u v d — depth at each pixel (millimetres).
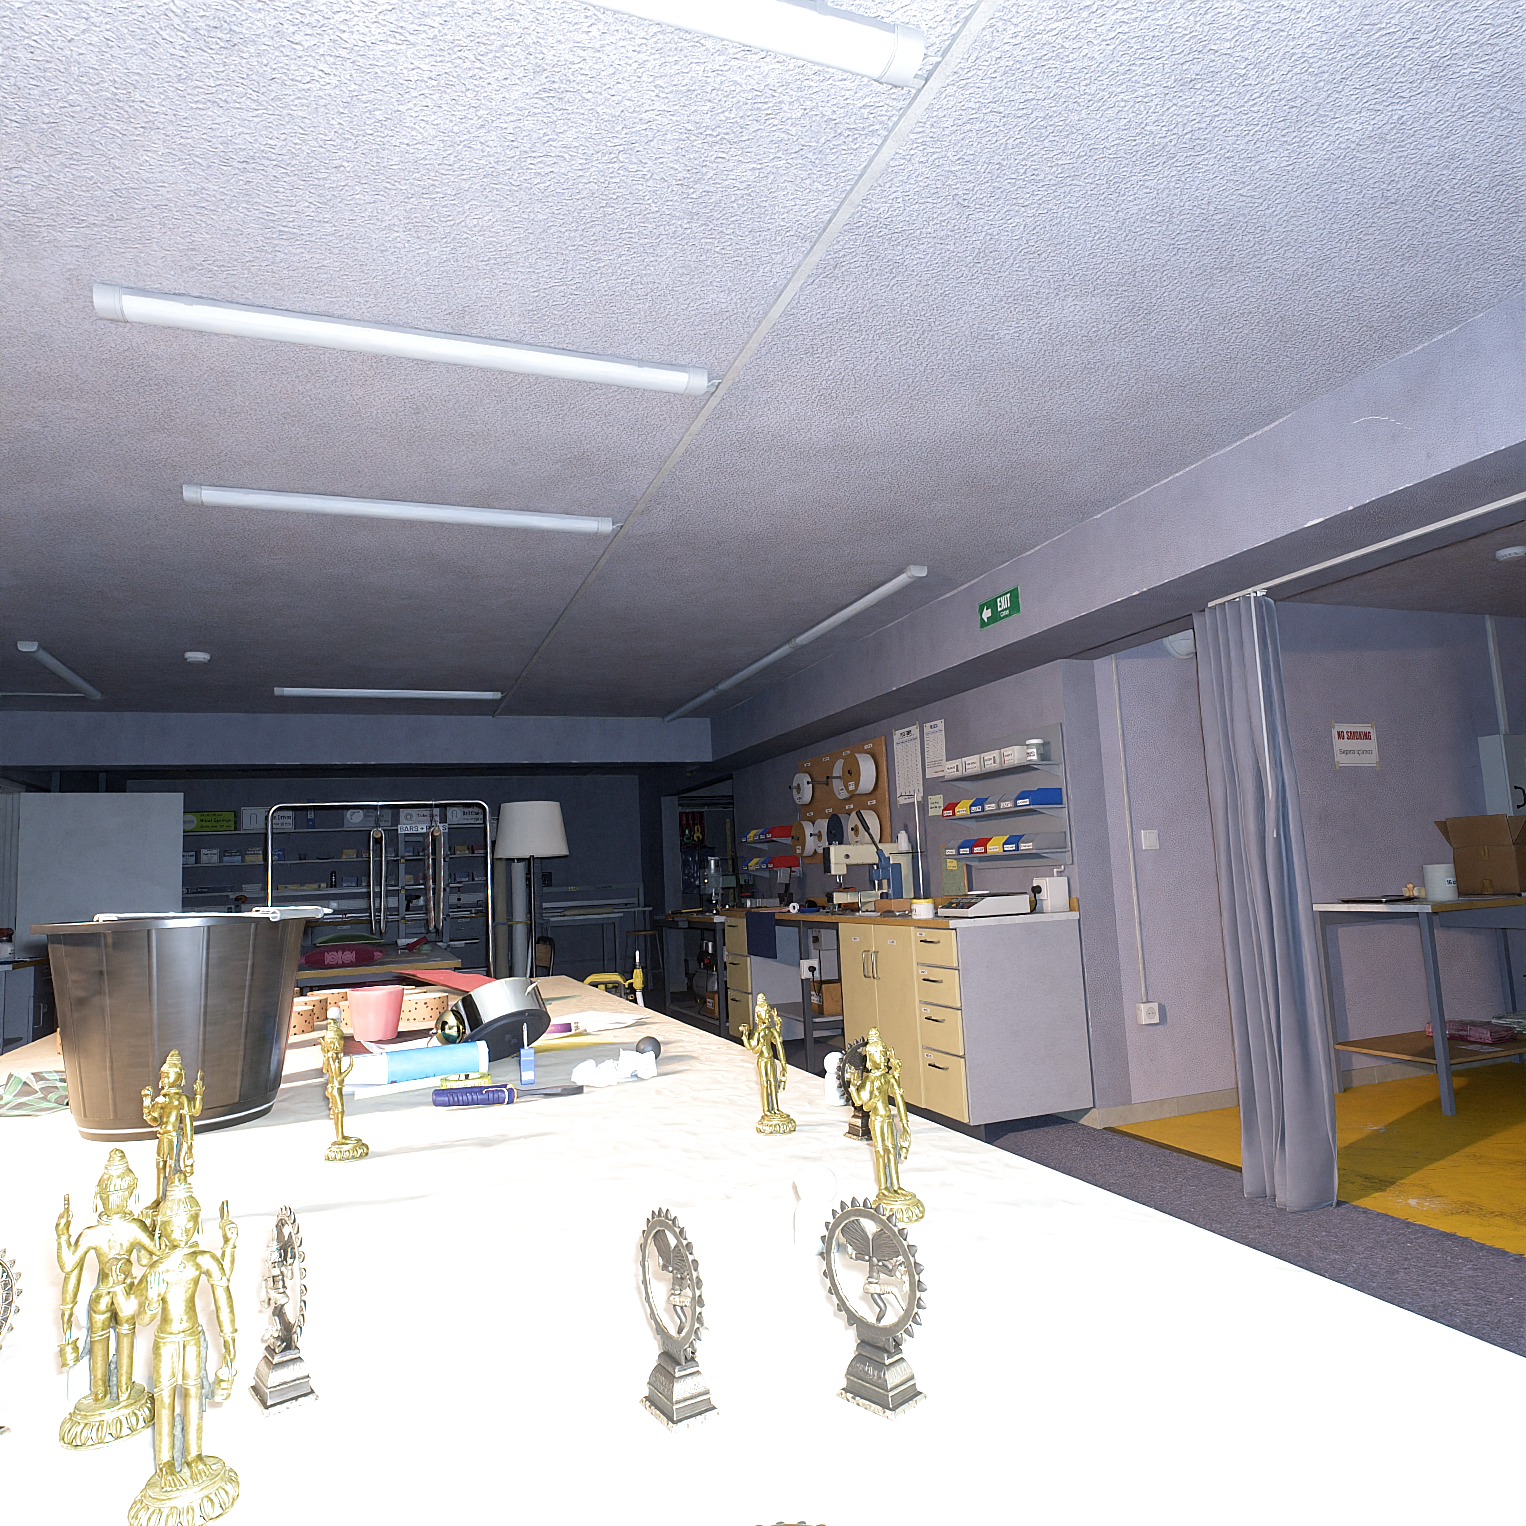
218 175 1738
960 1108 4136
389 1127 1253
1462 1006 5156
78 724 6330
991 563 4183
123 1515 477
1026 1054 4223
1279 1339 594
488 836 4891
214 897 9958
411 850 10640
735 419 2758
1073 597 3790
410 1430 540
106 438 2686
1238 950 3446
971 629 4430
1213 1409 522
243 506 3073
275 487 3058
